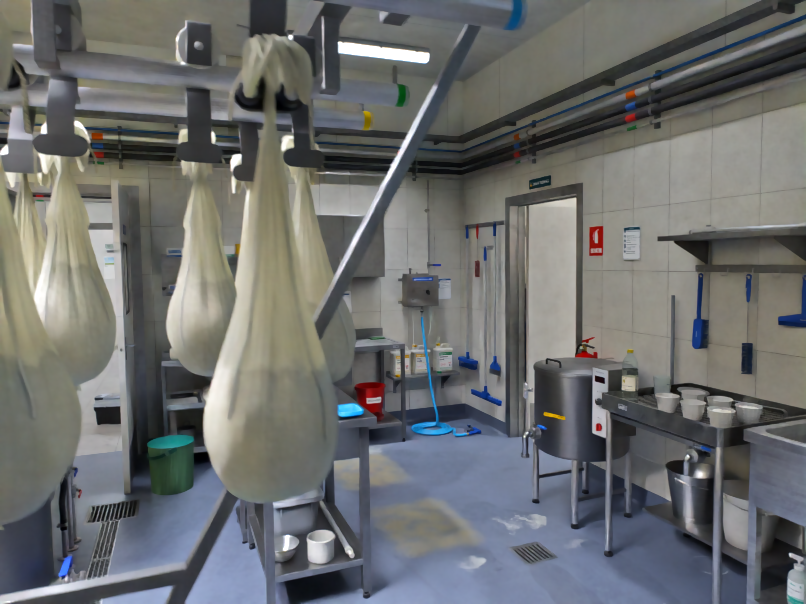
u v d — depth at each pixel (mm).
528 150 4693
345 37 4642
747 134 2992
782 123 2819
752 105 2961
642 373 3724
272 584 2592
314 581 2920
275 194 651
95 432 5576
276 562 2721
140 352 4891
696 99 3194
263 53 599
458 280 5942
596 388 3283
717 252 3180
